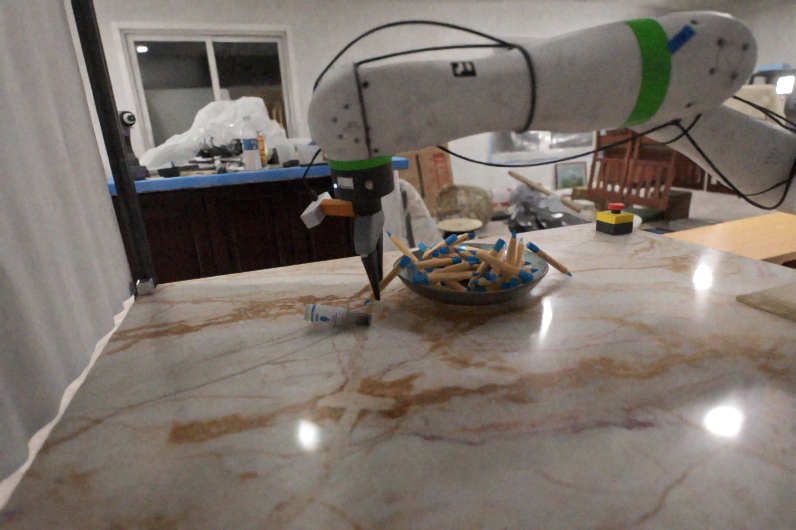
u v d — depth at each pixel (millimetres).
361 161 625
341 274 964
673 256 975
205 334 708
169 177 1628
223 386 561
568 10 5387
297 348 649
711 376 530
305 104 4602
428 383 547
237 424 487
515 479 394
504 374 558
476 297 706
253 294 871
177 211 1627
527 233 1228
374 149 507
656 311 711
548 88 476
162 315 791
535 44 492
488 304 733
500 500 373
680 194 4257
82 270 673
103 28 3807
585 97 478
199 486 403
